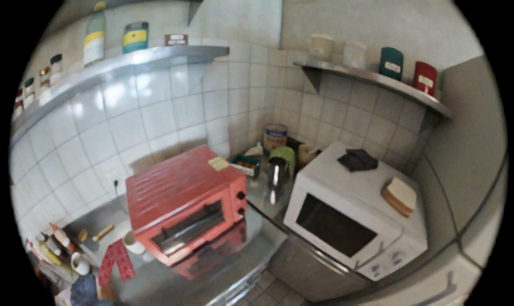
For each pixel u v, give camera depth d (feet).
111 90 1.003
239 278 1.167
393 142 1.809
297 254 1.749
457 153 0.441
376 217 0.841
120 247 1.081
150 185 1.203
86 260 0.588
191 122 2.124
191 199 1.135
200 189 1.245
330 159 1.516
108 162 1.284
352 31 1.506
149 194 1.104
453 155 0.512
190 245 1.242
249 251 1.449
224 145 2.854
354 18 1.325
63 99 0.359
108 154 1.257
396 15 0.727
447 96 0.601
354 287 1.129
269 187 2.371
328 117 2.616
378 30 1.164
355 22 1.363
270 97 3.211
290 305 2.347
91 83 0.554
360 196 1.035
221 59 1.958
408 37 0.821
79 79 0.326
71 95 0.452
